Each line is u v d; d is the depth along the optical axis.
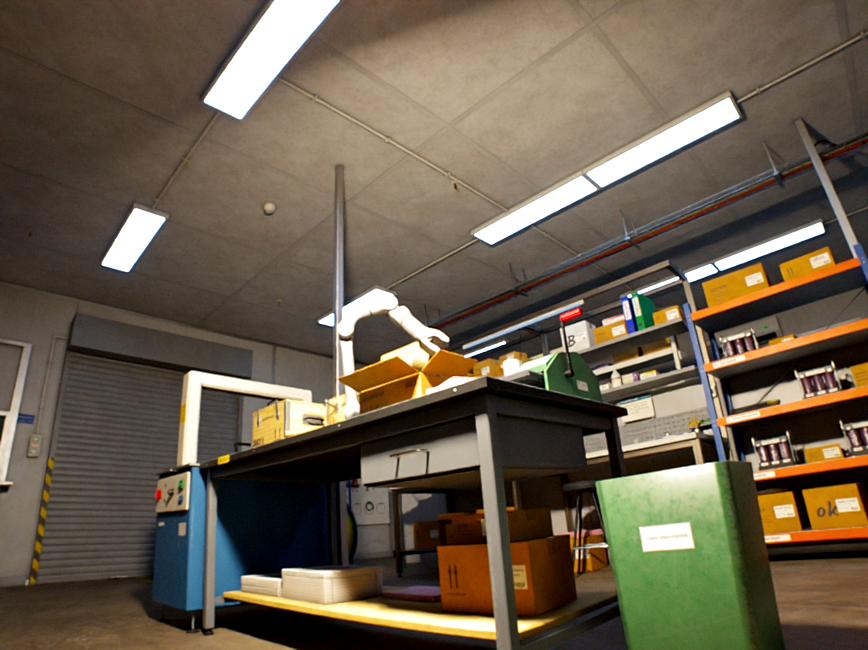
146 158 3.452
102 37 2.527
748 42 2.861
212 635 2.072
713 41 2.852
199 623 2.358
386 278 5.544
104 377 5.328
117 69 2.728
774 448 2.937
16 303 4.890
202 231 4.393
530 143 3.677
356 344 7.403
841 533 2.451
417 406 1.359
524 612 1.321
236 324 6.402
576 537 3.341
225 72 2.803
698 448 2.894
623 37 2.819
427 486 1.668
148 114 3.073
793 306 3.266
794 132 3.639
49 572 4.363
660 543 1.184
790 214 4.772
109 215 4.023
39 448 4.627
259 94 2.990
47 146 3.214
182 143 3.361
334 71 2.940
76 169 3.461
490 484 1.172
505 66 2.998
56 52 2.573
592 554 3.612
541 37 2.807
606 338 3.990
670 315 3.639
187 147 3.403
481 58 2.931
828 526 2.533
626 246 4.645
